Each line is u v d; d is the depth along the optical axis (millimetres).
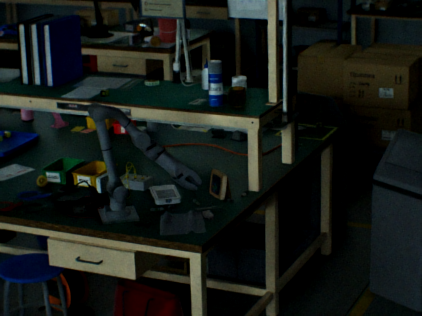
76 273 5156
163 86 5122
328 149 5601
